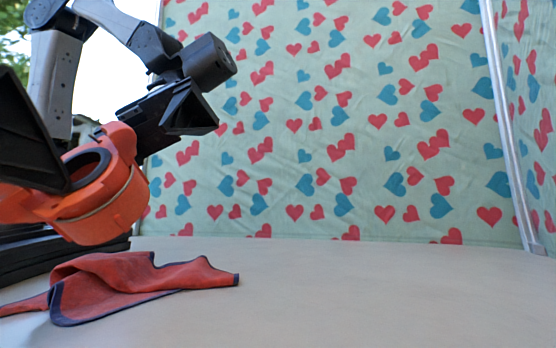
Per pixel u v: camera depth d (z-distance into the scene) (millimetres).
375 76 883
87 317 325
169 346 256
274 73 958
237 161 920
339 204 827
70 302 352
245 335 267
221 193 909
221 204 901
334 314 311
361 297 361
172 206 934
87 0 613
